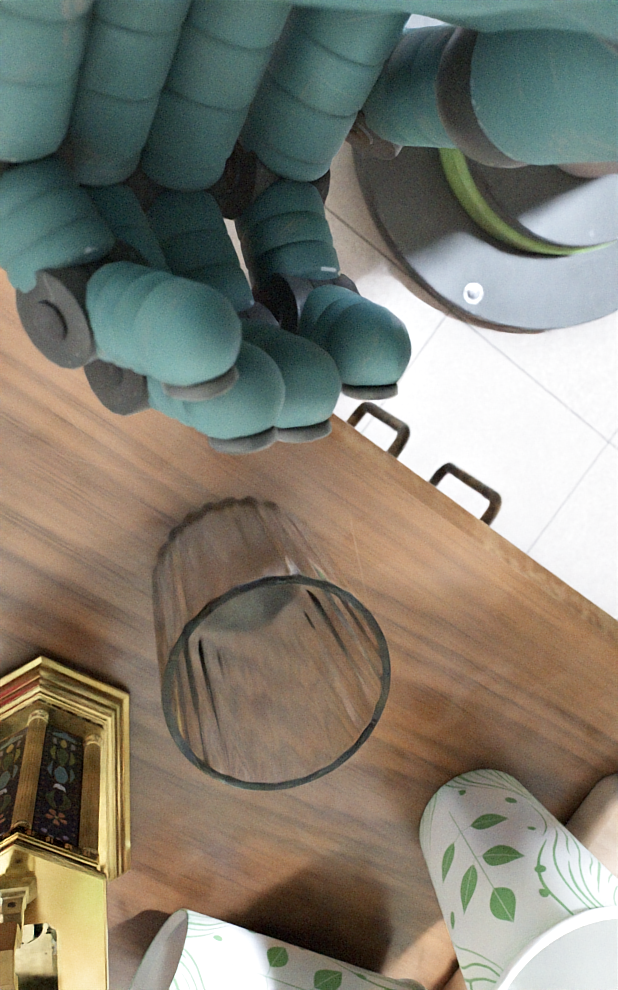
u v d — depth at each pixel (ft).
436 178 3.917
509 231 3.877
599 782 1.396
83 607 1.126
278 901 1.303
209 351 0.338
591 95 0.347
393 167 3.859
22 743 1.038
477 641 1.283
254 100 0.477
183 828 1.235
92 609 1.129
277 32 0.421
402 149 3.850
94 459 1.086
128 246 0.373
